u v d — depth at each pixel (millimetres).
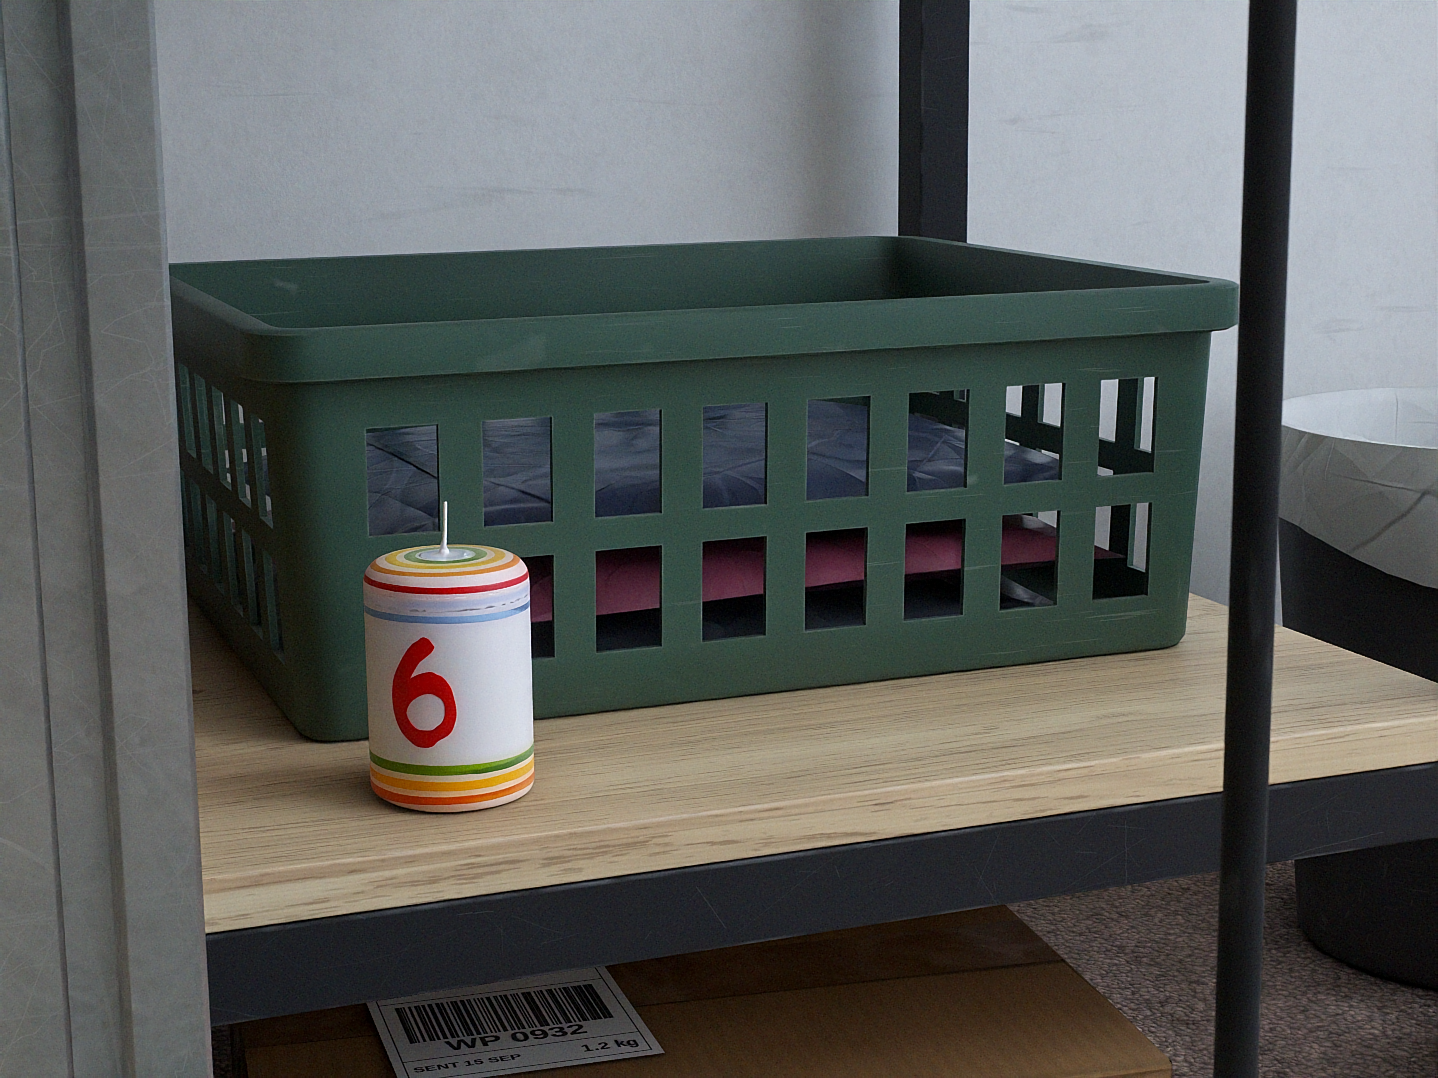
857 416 1057
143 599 517
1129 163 1413
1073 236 1408
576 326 829
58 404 514
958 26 1284
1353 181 1474
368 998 729
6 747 512
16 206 504
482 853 734
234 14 1206
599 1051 889
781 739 841
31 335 510
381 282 1113
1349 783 854
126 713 520
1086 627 946
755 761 815
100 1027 542
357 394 815
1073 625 944
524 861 740
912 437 1010
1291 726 851
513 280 1137
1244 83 1433
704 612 937
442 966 736
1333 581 1262
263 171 1226
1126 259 1424
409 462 966
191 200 1215
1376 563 1229
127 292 504
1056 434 1063
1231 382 1467
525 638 767
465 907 735
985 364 903
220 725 867
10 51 498
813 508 890
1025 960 977
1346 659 946
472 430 833
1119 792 818
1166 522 949
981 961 976
